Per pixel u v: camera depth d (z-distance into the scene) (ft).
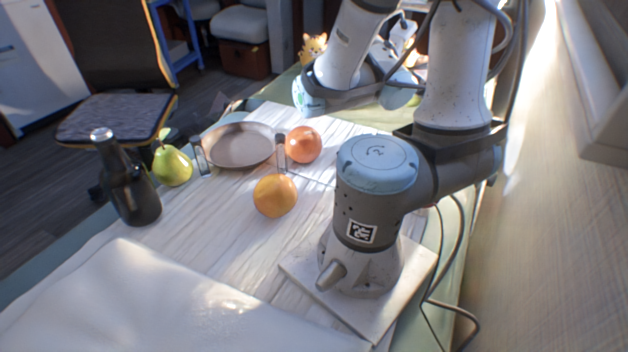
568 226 1.109
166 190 2.038
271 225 1.817
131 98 5.115
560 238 1.138
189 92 8.751
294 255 1.604
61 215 5.386
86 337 1.146
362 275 1.369
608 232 0.873
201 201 1.963
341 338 1.259
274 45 8.504
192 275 1.384
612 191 0.920
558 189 1.298
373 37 1.135
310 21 9.383
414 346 1.337
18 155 6.645
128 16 4.556
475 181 1.313
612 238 0.847
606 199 0.936
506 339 1.307
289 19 8.334
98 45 4.788
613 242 0.838
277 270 1.599
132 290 1.270
